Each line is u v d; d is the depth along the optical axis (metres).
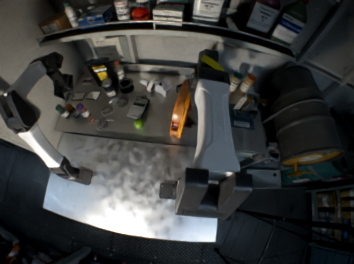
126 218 0.528
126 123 0.730
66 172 0.489
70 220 1.248
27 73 0.308
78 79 0.890
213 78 0.260
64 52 0.684
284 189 1.423
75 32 0.441
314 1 0.311
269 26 0.393
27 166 1.455
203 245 1.208
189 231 0.513
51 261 0.679
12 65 0.379
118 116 0.746
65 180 0.577
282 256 1.093
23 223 1.147
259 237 1.215
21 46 0.392
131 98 0.796
